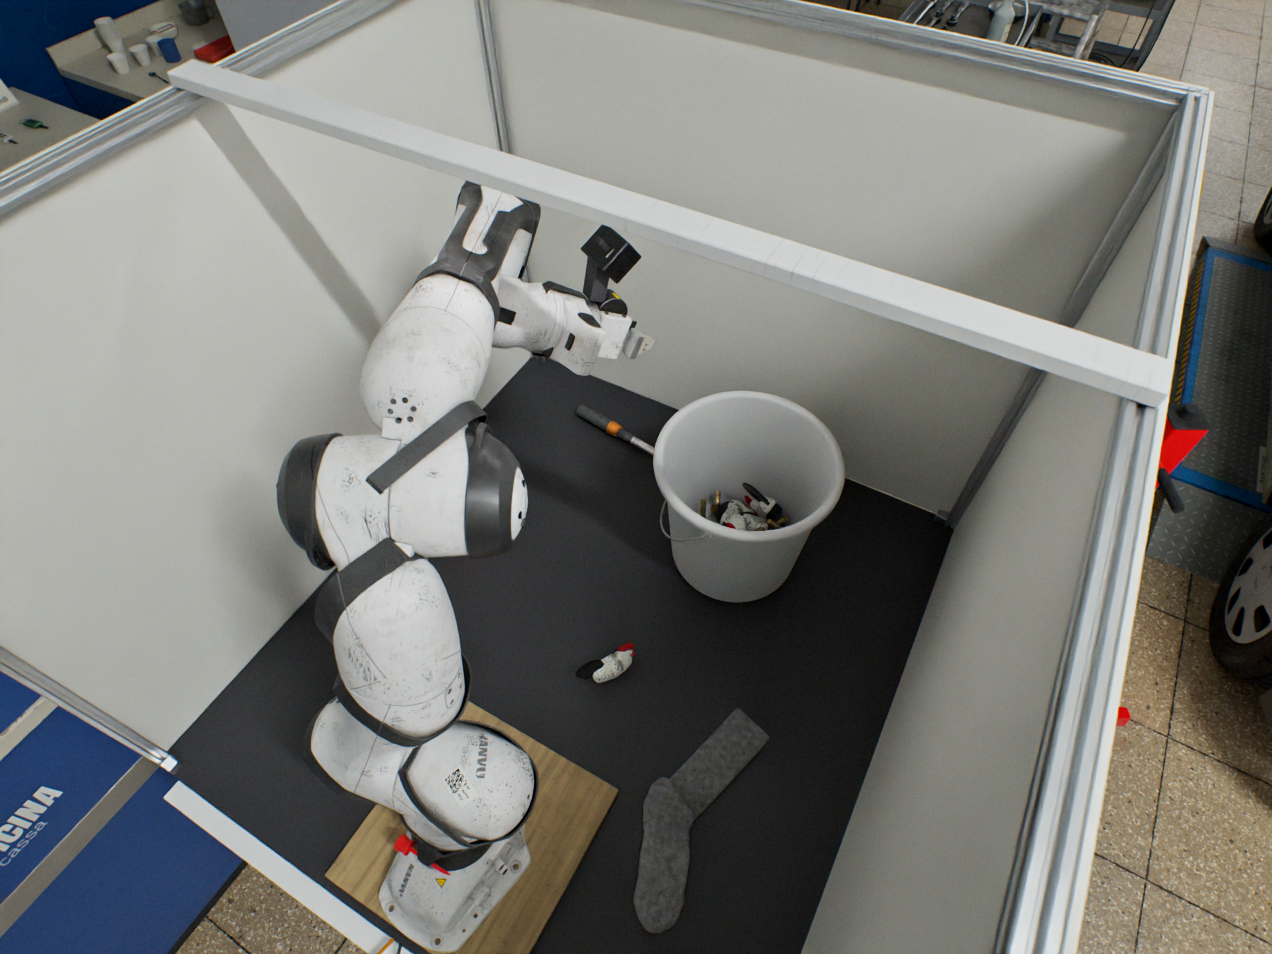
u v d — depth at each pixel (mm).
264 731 1184
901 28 872
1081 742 364
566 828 1085
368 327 1200
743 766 1144
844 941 753
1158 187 835
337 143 1007
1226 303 2941
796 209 1126
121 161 773
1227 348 2781
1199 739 1992
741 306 1315
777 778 1138
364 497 628
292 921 1739
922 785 715
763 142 1076
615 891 1045
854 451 1430
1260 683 1928
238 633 1207
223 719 1196
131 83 2419
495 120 1267
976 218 1001
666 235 601
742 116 1064
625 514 1440
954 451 1307
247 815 1106
